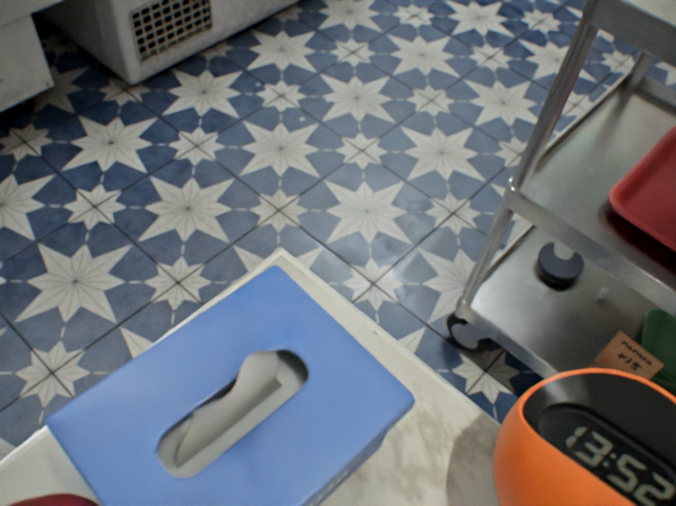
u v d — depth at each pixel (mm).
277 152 1593
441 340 1294
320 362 346
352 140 1642
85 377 1187
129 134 1592
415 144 1650
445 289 1373
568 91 756
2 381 1169
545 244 1246
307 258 1396
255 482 304
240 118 1660
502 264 1235
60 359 1206
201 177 1521
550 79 1864
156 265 1354
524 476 307
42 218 1409
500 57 1913
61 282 1311
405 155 1622
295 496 302
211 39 1810
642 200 932
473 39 1960
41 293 1291
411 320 1317
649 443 329
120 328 1256
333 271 1380
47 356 1207
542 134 813
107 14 1547
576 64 725
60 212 1423
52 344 1224
